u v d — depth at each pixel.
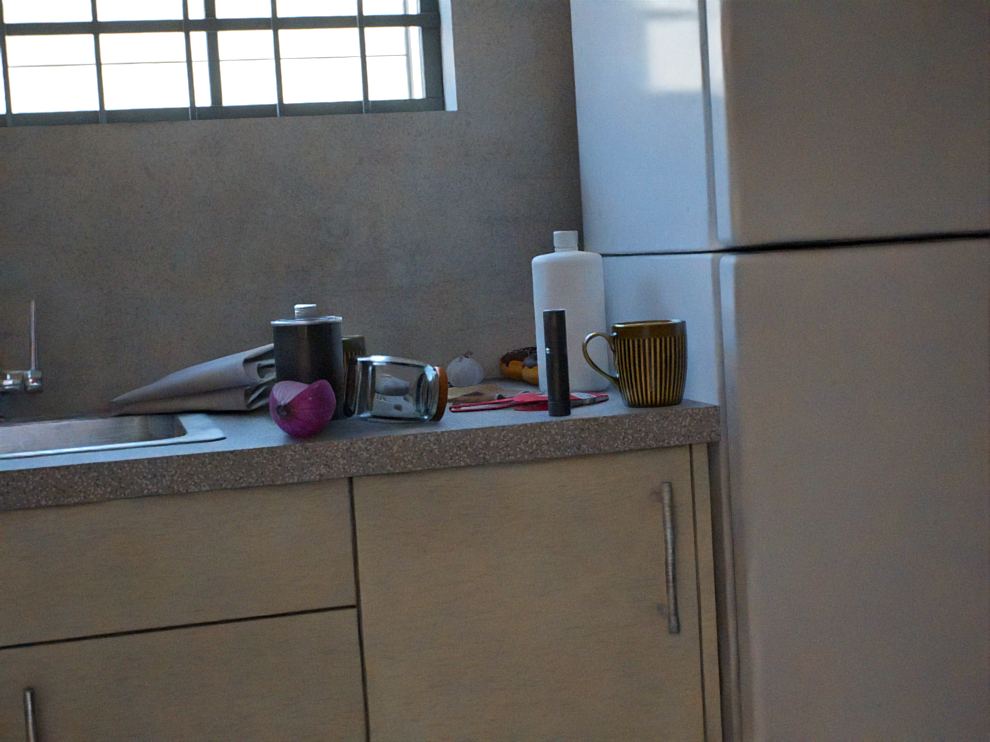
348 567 1.672
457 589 1.705
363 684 1.705
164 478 1.578
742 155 1.701
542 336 1.970
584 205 2.194
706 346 1.802
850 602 1.768
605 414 1.707
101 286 2.134
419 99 2.311
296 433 1.653
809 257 1.729
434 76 2.315
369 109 2.273
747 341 1.716
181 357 2.167
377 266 2.229
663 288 1.921
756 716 1.752
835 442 1.751
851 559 1.765
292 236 2.195
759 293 1.716
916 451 1.777
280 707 1.663
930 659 1.798
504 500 1.712
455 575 1.703
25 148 2.097
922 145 1.755
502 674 1.724
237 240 2.176
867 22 1.729
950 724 1.810
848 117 1.730
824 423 1.746
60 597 1.598
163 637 1.627
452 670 1.709
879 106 1.739
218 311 2.176
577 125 2.196
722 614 1.819
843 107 1.728
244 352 2.012
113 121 2.202
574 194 2.296
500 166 2.265
